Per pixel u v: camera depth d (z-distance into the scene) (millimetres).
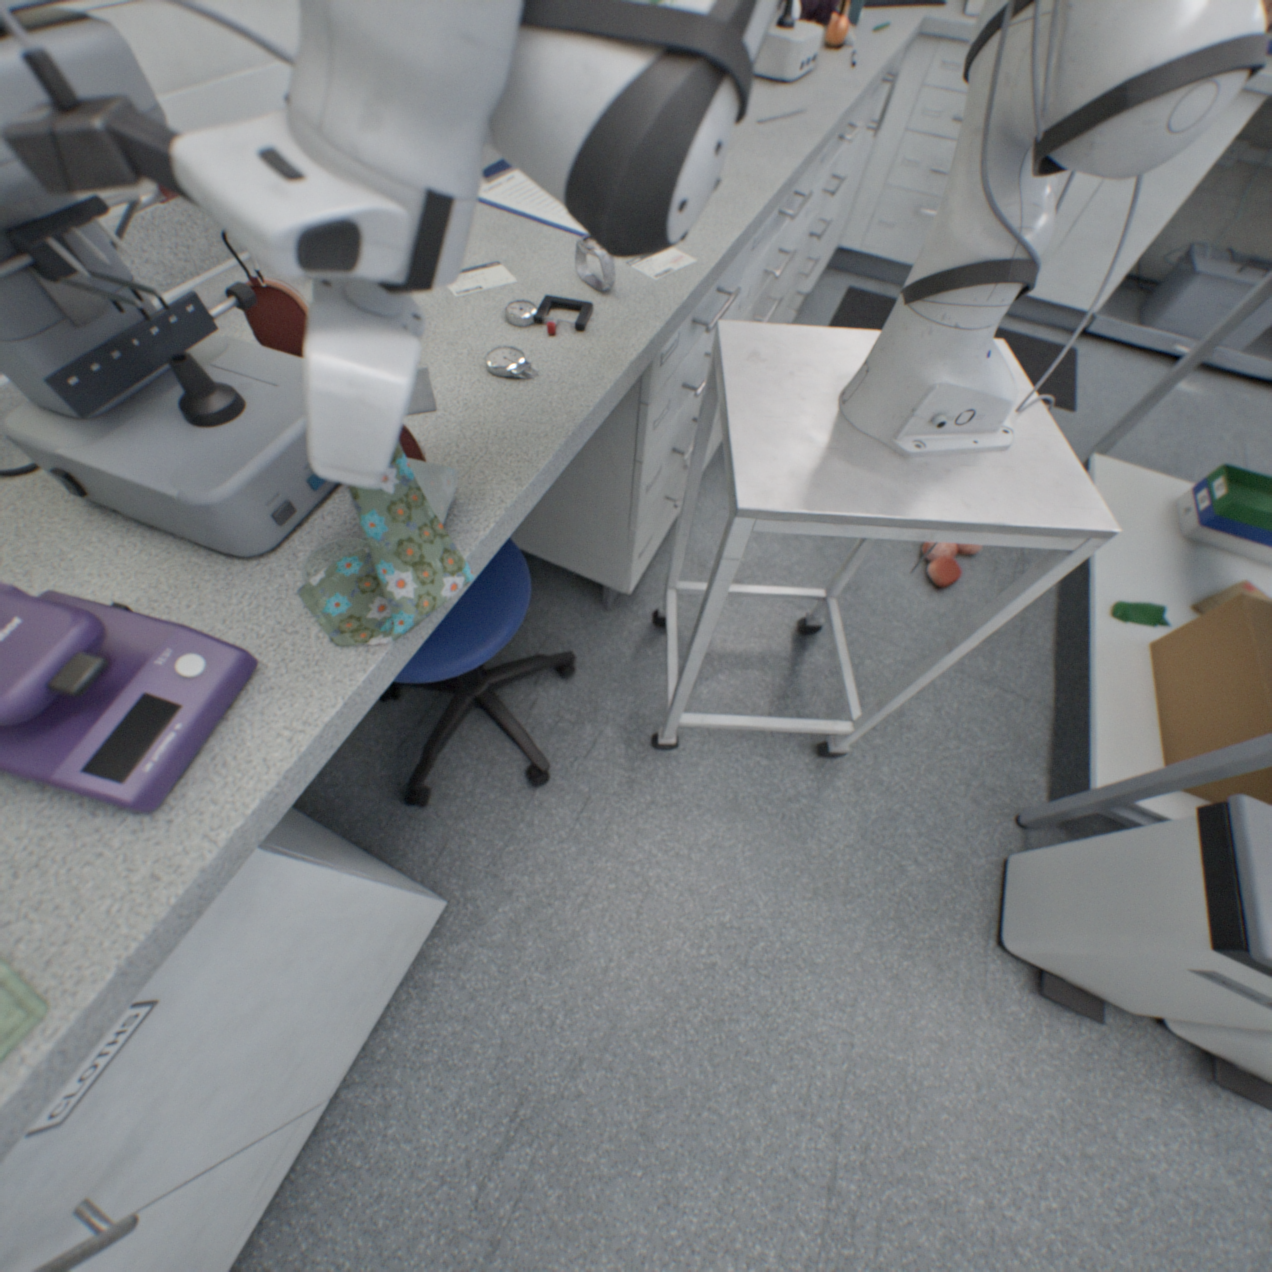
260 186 224
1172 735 1134
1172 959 811
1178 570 1425
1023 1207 934
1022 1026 1074
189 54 668
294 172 231
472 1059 1004
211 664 407
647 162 259
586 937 1119
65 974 329
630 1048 1025
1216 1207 947
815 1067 1023
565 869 1187
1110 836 975
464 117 239
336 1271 856
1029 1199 940
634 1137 958
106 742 361
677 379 1036
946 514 606
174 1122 502
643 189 268
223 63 701
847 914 1167
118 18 602
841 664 1273
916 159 2287
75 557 494
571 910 1144
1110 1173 964
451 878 1166
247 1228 772
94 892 352
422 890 953
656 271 837
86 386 428
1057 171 472
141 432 467
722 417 724
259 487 462
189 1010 457
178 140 223
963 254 511
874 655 1524
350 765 1285
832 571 1682
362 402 275
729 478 655
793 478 626
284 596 483
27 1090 307
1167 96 352
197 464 449
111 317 457
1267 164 2250
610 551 1328
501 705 1239
